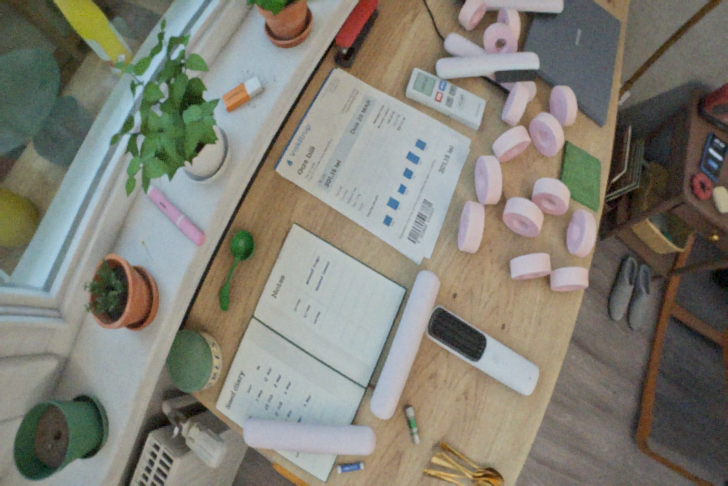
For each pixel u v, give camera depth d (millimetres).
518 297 571
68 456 316
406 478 512
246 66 503
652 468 1158
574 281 509
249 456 1192
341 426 487
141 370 411
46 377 364
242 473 1177
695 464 1159
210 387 538
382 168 613
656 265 1220
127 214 456
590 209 605
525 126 637
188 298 467
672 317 1295
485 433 526
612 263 1348
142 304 391
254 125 482
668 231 1241
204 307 564
